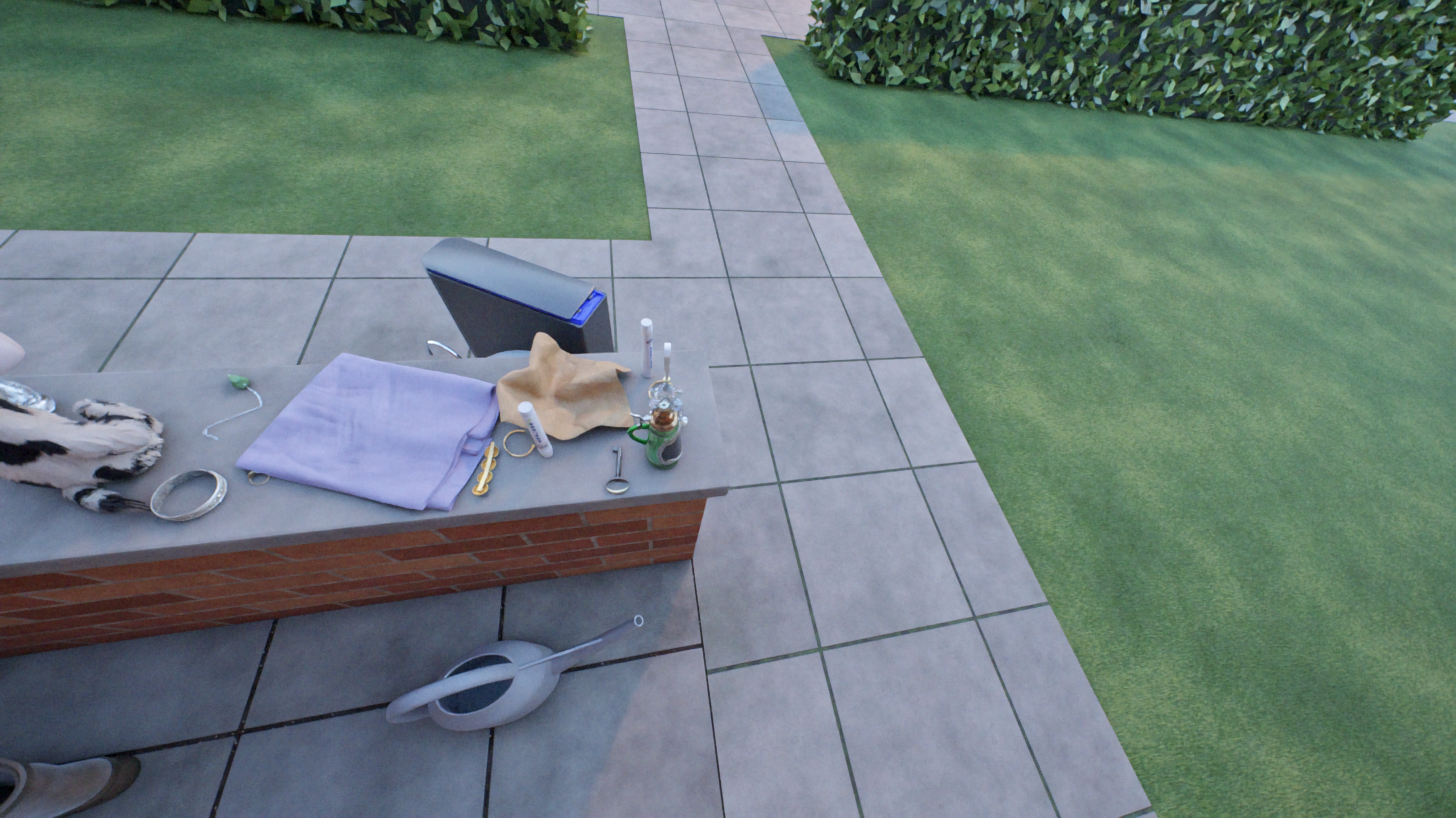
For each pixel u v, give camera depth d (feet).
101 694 2.772
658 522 2.752
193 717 2.779
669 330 5.105
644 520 2.672
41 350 3.874
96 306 4.177
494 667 2.450
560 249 5.550
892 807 3.071
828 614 3.693
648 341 2.173
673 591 3.605
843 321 5.633
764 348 5.180
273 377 2.104
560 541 2.735
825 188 7.277
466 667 2.985
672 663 3.332
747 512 4.065
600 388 2.261
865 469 4.505
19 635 2.486
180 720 2.763
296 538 1.805
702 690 3.269
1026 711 3.527
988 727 3.425
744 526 3.990
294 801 2.651
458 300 3.439
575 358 2.419
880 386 5.138
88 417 1.699
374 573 2.639
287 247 4.904
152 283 4.401
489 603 3.360
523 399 2.079
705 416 2.356
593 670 3.232
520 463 2.062
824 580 3.839
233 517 1.763
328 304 4.585
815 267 6.132
